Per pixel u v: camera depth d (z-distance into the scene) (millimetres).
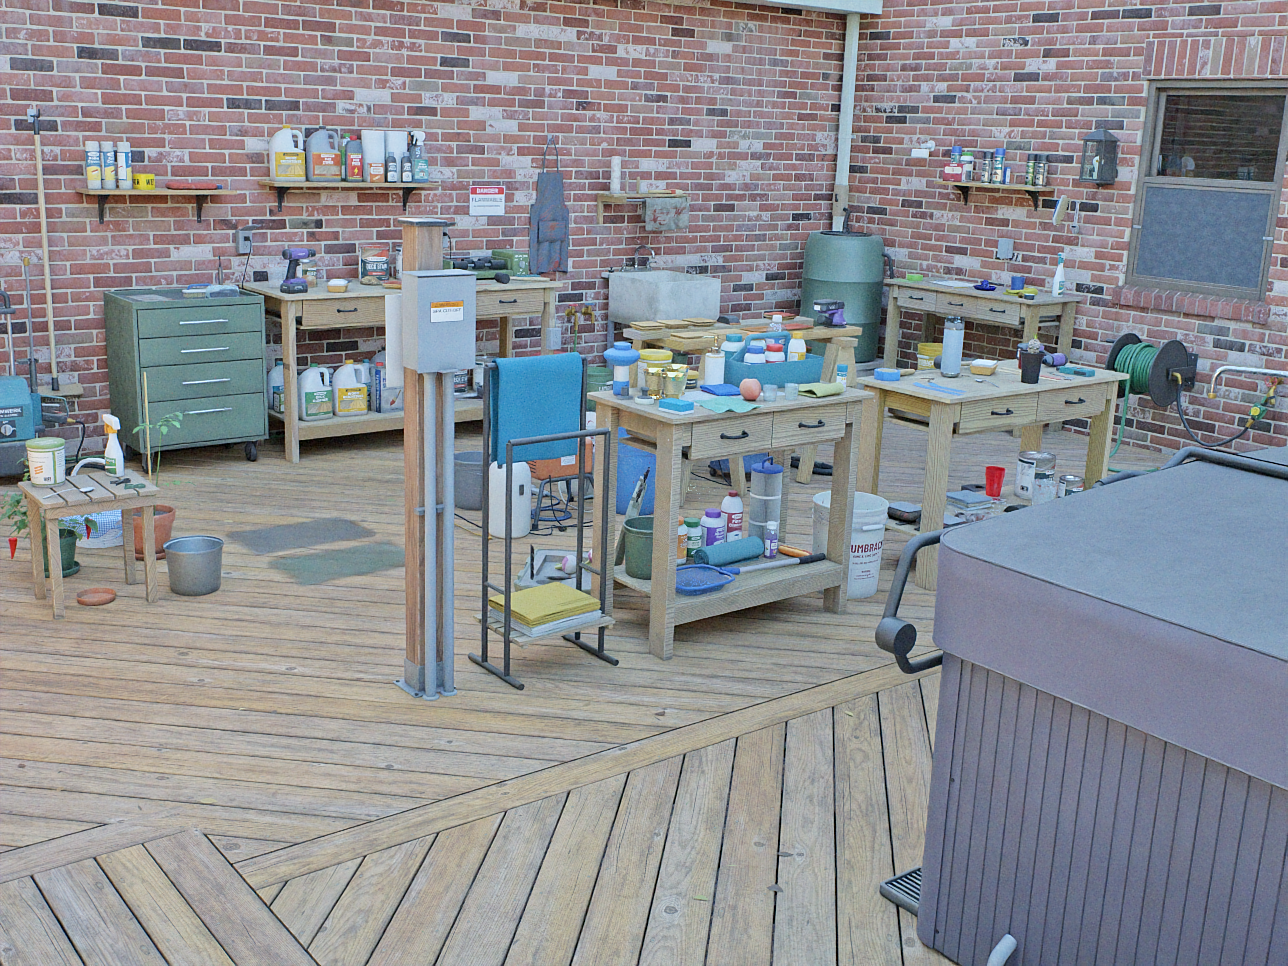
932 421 5370
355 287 7331
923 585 5515
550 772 3837
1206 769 2456
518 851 3415
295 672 4460
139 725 4035
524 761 3898
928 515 5448
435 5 7725
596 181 8663
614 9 8463
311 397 7173
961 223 9095
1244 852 2414
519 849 3425
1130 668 2513
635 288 8564
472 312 4031
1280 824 2354
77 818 3495
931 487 5417
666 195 8759
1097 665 2569
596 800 3689
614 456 4788
